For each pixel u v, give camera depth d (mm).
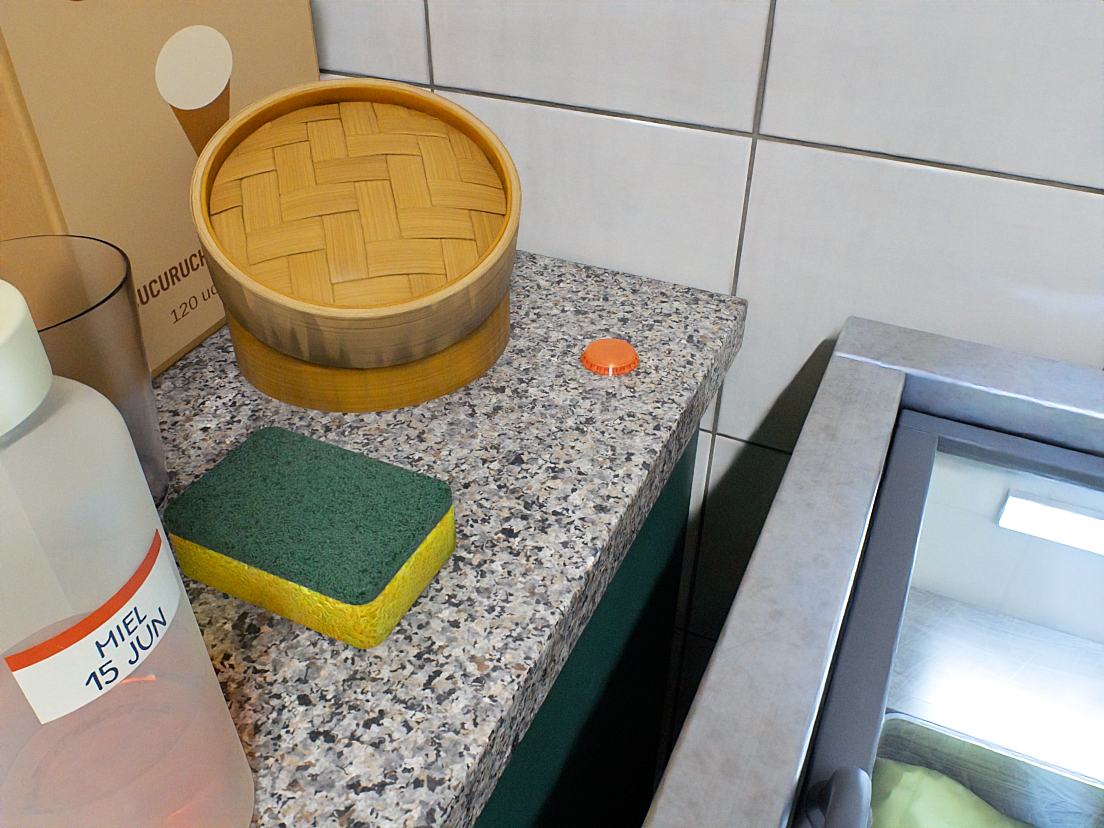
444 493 342
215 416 435
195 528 327
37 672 180
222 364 472
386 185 415
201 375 463
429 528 333
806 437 399
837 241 491
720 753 272
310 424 430
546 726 435
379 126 442
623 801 715
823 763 293
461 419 433
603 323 506
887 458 442
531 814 453
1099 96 400
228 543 321
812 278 509
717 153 493
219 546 323
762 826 254
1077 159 418
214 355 479
